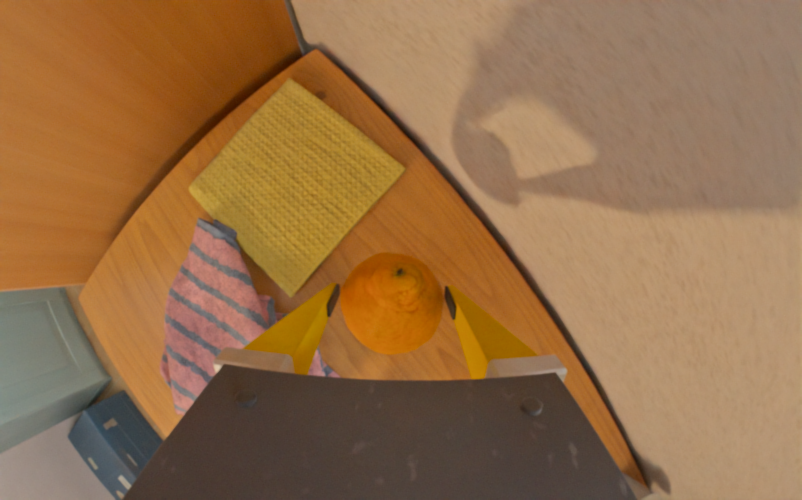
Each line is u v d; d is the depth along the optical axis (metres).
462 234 0.313
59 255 0.278
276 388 0.078
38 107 0.131
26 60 0.090
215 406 0.067
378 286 0.167
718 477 0.113
